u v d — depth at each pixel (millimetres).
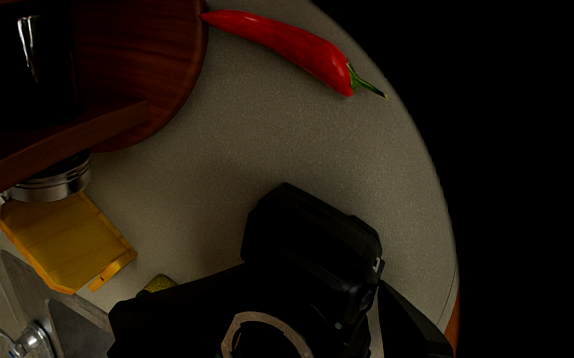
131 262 319
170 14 119
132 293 349
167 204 242
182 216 238
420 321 69
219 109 161
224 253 229
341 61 67
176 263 274
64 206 287
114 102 170
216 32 124
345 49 68
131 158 238
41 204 275
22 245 248
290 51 88
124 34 147
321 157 131
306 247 120
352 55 67
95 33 158
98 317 432
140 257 305
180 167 211
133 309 124
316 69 83
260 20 88
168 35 131
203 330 135
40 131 147
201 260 250
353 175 120
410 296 118
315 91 108
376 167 104
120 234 303
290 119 131
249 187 181
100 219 301
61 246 265
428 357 54
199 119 176
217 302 140
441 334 55
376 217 120
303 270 122
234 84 142
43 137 142
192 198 221
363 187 118
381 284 115
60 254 261
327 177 135
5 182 138
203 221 226
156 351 128
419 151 65
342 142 114
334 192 136
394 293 98
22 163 139
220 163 186
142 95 172
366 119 91
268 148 154
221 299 142
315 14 63
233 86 144
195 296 124
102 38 159
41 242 257
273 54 111
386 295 105
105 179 274
